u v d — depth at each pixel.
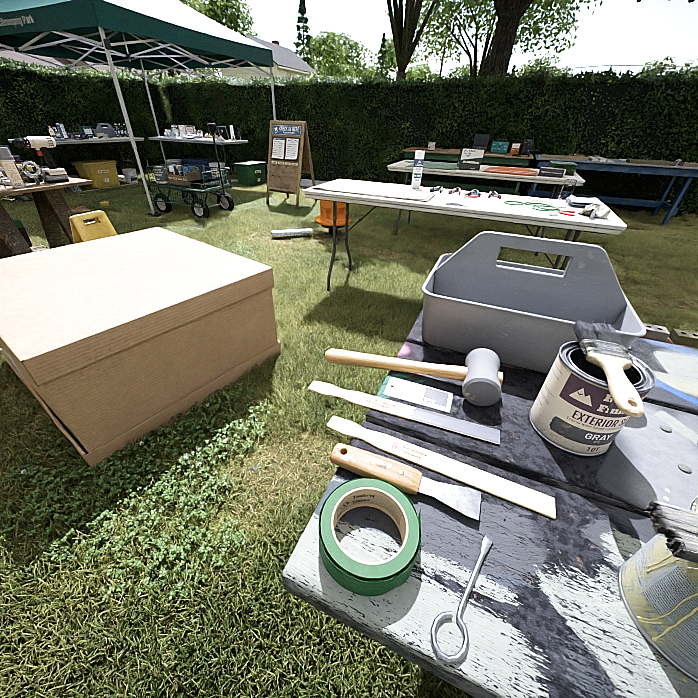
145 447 1.317
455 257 0.678
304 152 4.754
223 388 1.625
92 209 4.649
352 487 0.377
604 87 4.709
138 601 0.937
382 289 2.637
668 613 0.280
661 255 3.500
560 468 0.448
